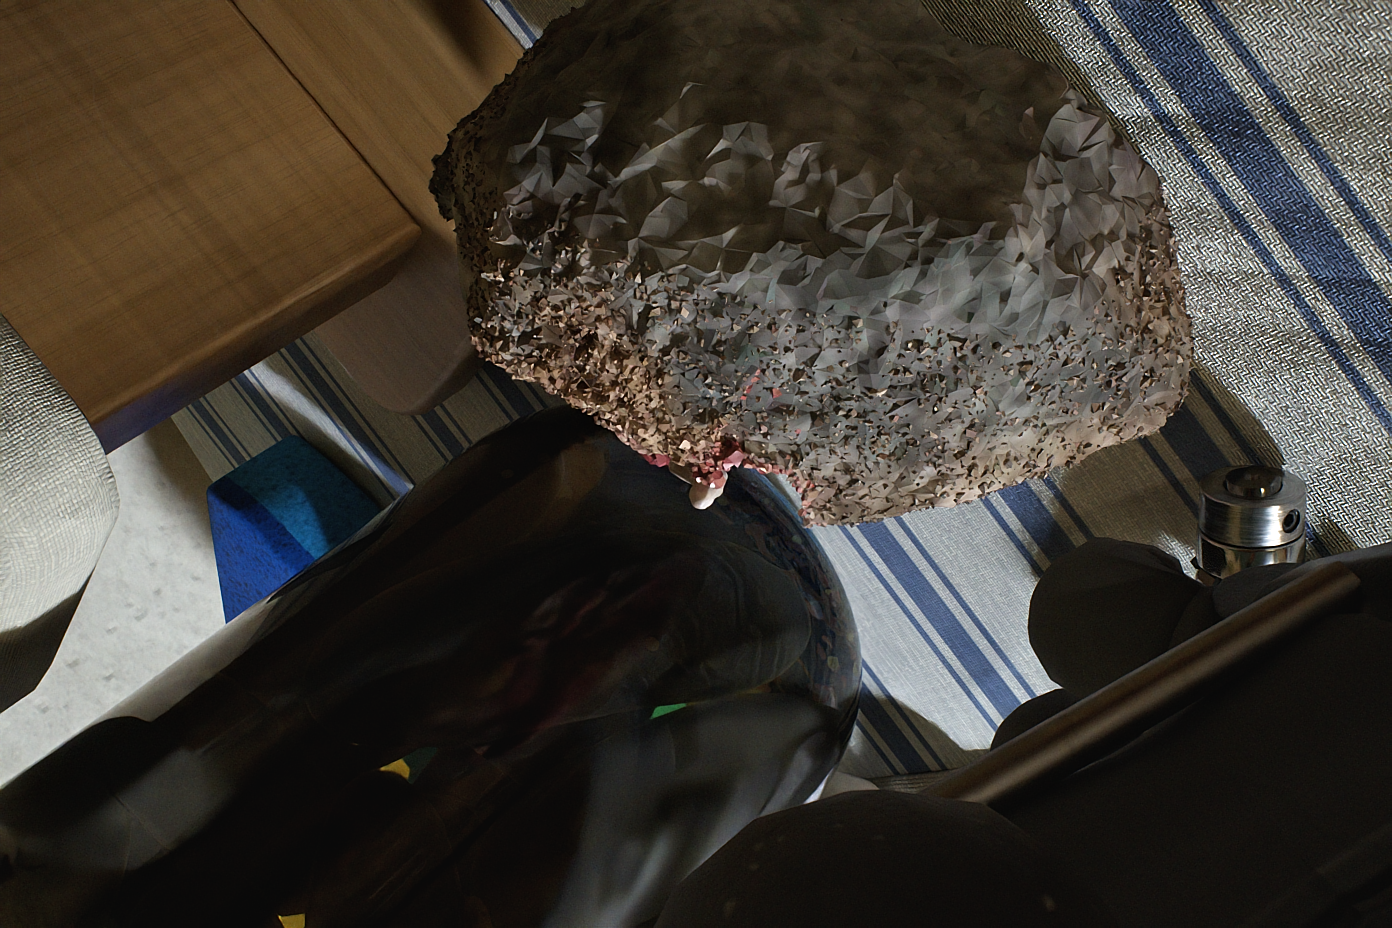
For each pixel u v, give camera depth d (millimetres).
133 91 237
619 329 160
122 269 224
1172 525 202
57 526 173
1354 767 52
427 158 242
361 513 341
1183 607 96
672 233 154
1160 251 169
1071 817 51
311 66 249
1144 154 176
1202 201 174
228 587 359
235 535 339
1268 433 185
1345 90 157
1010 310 151
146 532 507
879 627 253
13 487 168
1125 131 176
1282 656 57
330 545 334
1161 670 56
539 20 229
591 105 156
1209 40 164
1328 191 164
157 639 497
